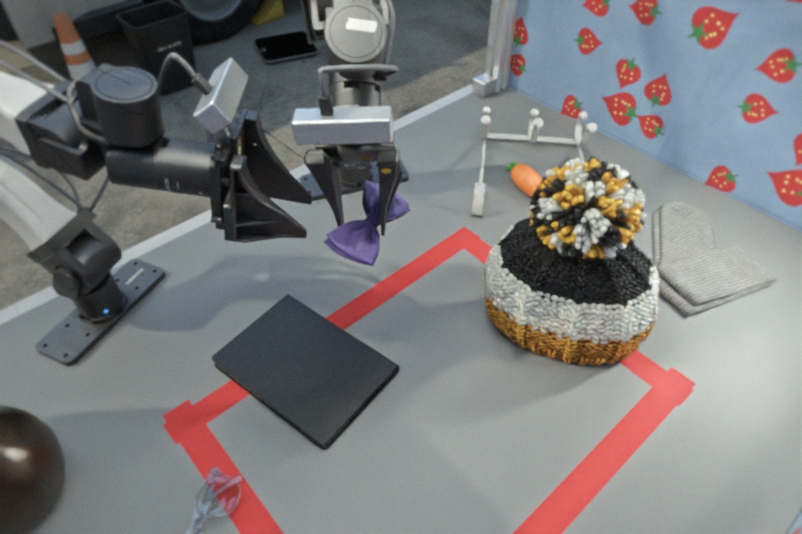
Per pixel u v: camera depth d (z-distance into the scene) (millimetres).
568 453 722
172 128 2683
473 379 797
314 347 815
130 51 3226
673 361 817
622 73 1112
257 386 772
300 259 961
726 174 1053
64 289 790
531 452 723
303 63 3120
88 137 566
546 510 673
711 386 788
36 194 742
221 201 641
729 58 953
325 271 941
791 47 879
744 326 859
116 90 534
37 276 2032
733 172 1042
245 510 674
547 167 1135
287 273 938
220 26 3231
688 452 722
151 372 807
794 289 910
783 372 803
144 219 2240
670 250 958
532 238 772
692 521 664
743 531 656
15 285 2002
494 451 724
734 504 677
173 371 808
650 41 1040
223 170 615
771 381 793
